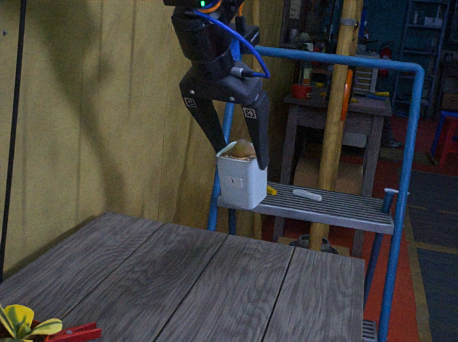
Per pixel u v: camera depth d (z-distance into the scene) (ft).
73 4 2.761
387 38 25.983
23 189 2.588
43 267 2.485
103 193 3.446
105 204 3.500
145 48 3.734
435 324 7.600
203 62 2.129
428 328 7.474
